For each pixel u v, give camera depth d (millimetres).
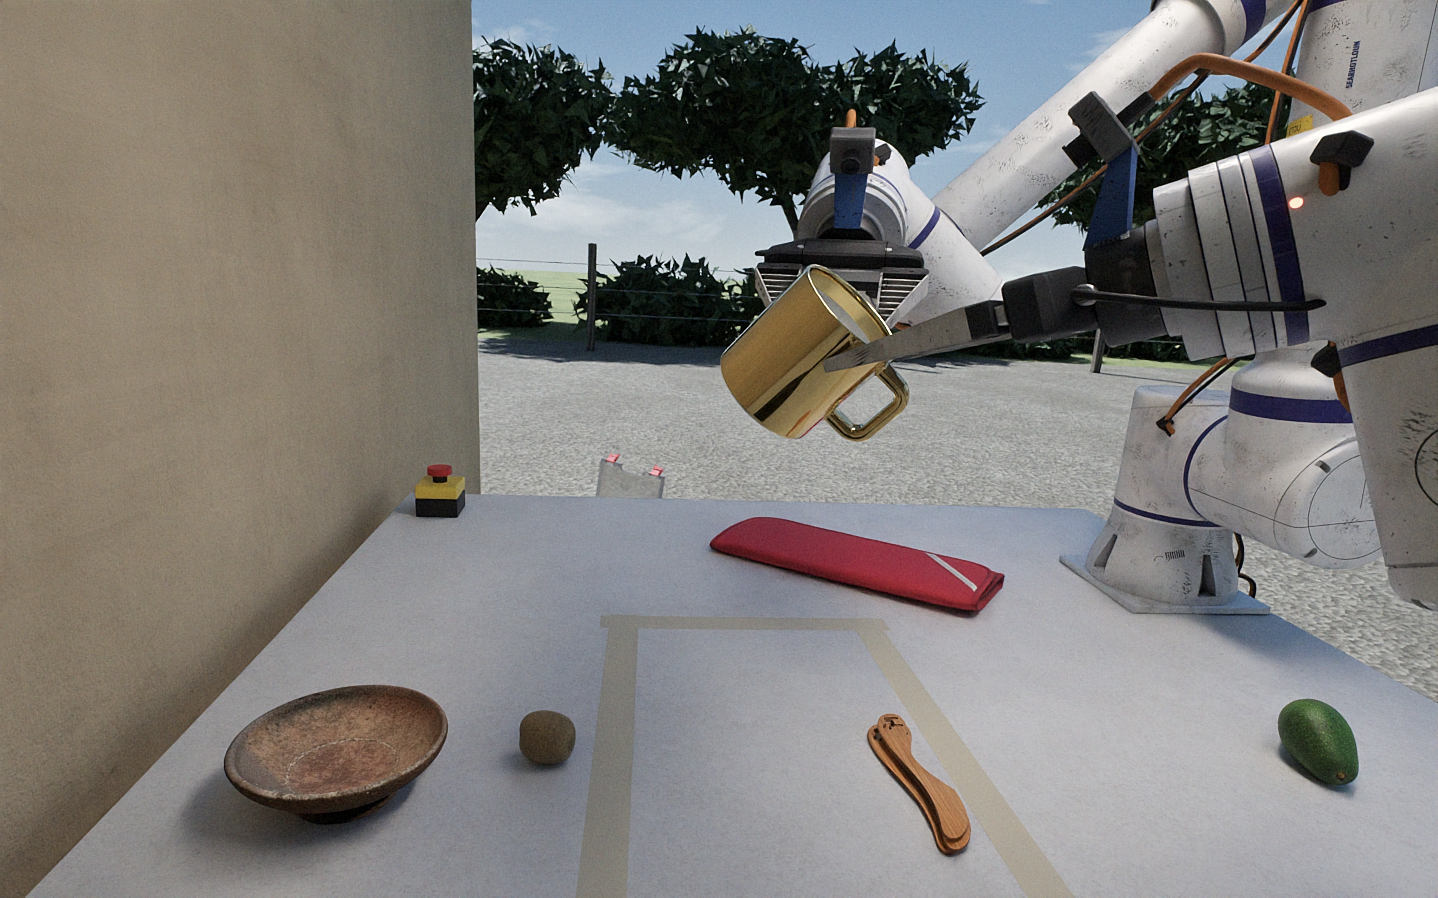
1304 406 894
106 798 701
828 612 1067
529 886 577
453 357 1997
